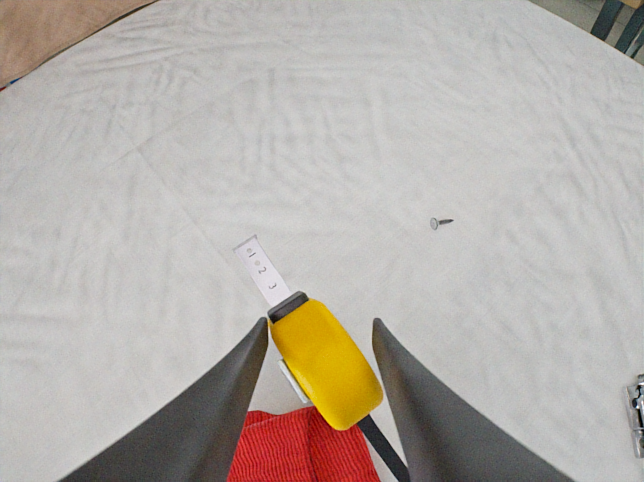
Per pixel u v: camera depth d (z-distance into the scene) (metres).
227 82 0.425
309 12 0.500
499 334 0.270
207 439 0.073
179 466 0.062
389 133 0.373
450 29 0.470
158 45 0.481
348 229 0.320
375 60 0.435
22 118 0.427
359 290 0.292
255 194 0.342
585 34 0.475
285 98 0.405
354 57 0.439
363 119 0.384
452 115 0.384
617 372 0.248
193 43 0.475
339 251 0.310
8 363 0.268
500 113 0.385
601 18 0.737
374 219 0.324
